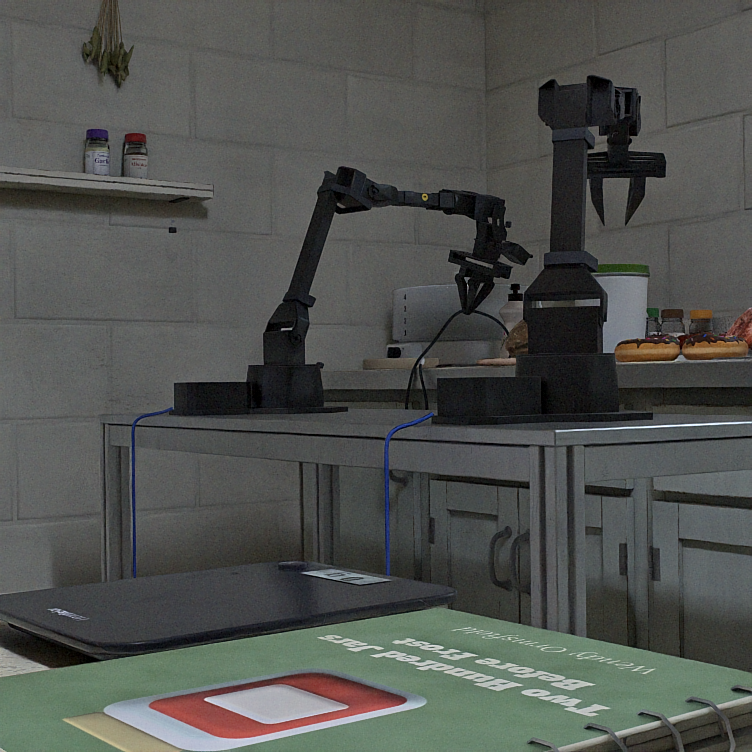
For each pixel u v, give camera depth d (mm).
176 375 2695
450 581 2385
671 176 2677
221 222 2759
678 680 450
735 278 2538
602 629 2051
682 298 2655
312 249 2141
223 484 2757
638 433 1283
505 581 2228
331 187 2158
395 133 3030
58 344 2545
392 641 525
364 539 2632
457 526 2368
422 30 3080
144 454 2651
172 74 2695
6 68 2491
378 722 400
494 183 3165
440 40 3111
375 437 1519
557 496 1219
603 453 1258
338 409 2089
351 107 2958
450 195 2302
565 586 1224
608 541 2026
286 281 2853
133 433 2005
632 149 2770
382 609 641
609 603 2026
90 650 558
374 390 2616
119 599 666
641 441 1287
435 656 495
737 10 2530
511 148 3109
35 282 2518
